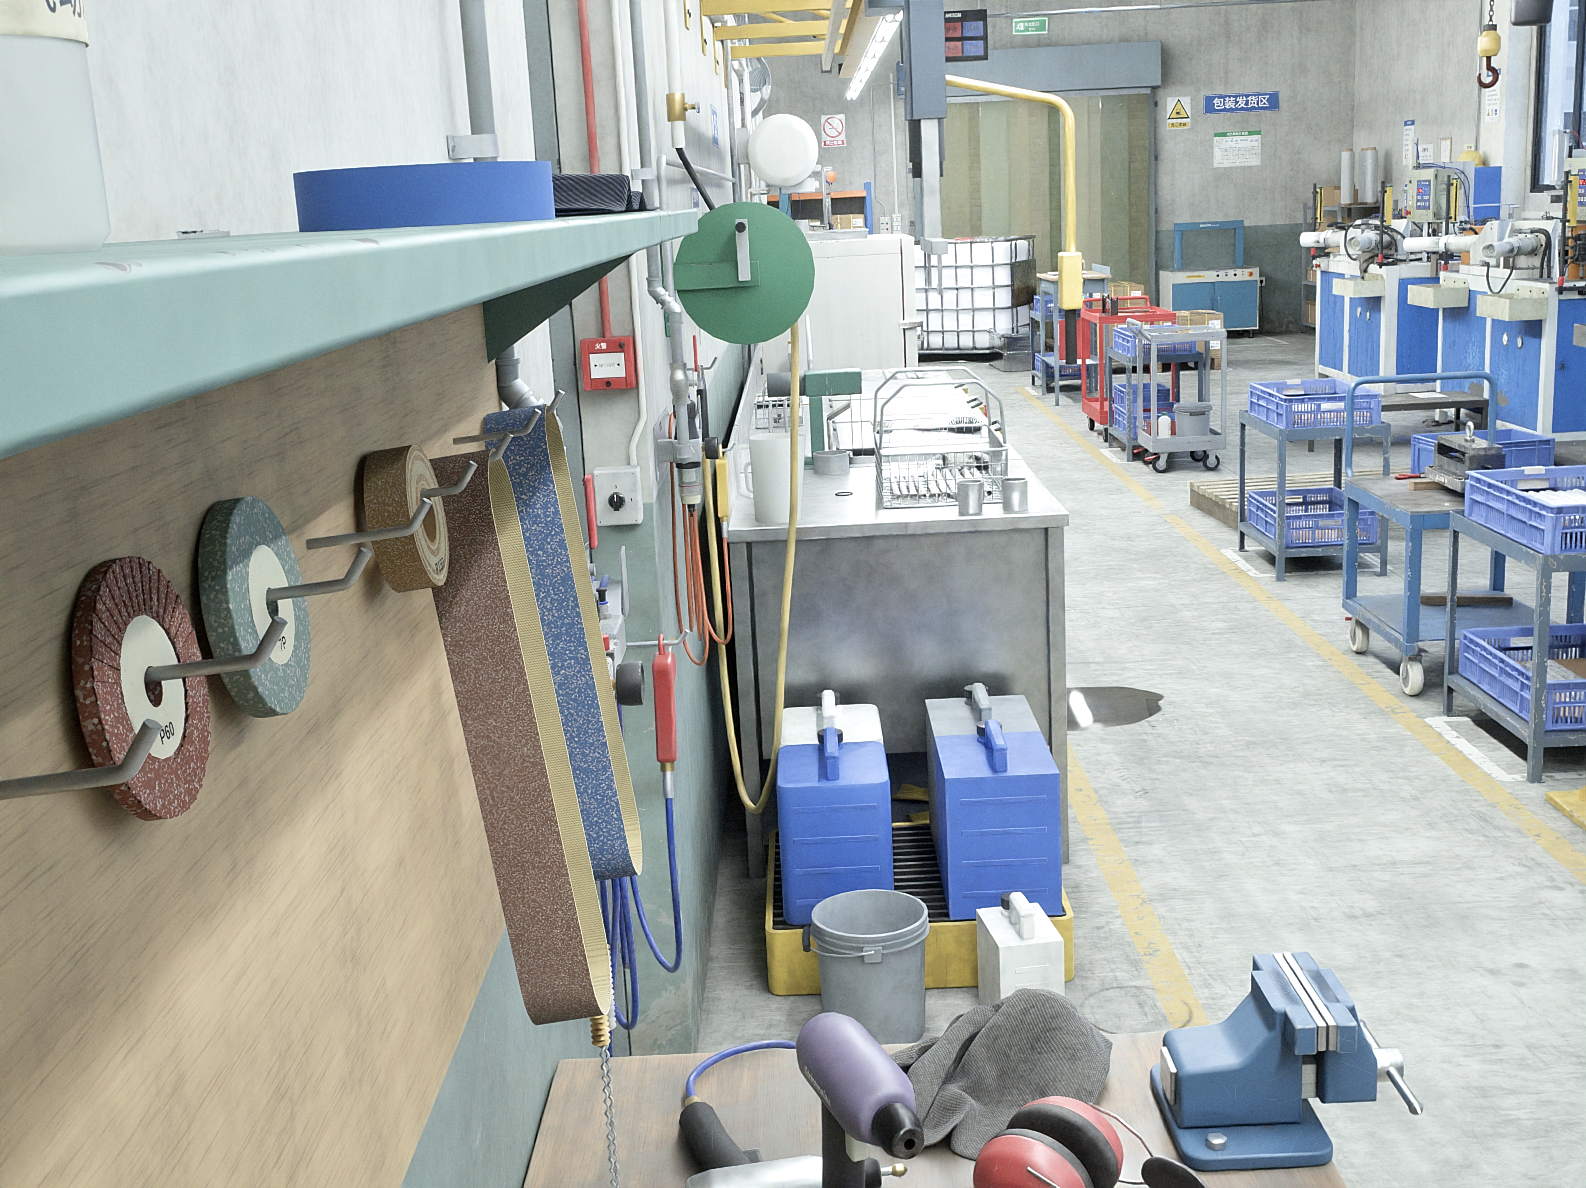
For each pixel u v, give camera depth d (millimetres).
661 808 3214
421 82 1321
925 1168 1483
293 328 287
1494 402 5967
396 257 363
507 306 1421
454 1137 1257
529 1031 1583
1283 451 7060
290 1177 819
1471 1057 3274
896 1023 3394
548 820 1163
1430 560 7424
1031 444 11366
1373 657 5993
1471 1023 3404
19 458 575
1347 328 12958
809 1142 1533
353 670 974
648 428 3055
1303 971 1537
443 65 1408
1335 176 18209
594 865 1451
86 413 203
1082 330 11747
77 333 202
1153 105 17951
